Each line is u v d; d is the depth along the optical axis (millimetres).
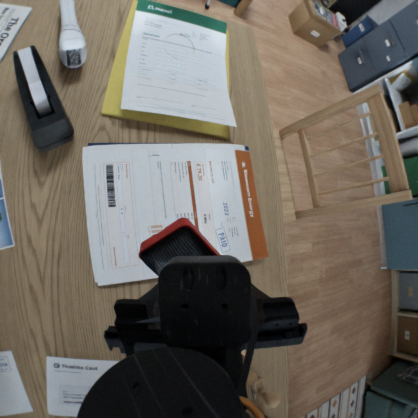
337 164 1749
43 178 321
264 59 1608
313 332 1425
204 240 237
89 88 366
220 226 418
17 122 311
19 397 250
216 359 141
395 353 1758
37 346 280
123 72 388
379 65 1703
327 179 1666
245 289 118
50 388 273
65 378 286
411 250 1573
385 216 1807
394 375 1534
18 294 283
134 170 372
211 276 118
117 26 401
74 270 323
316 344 1425
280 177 882
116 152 364
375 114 604
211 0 1514
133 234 358
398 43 1490
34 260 301
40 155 323
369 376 1649
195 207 405
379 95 579
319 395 1390
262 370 420
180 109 401
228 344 116
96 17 385
